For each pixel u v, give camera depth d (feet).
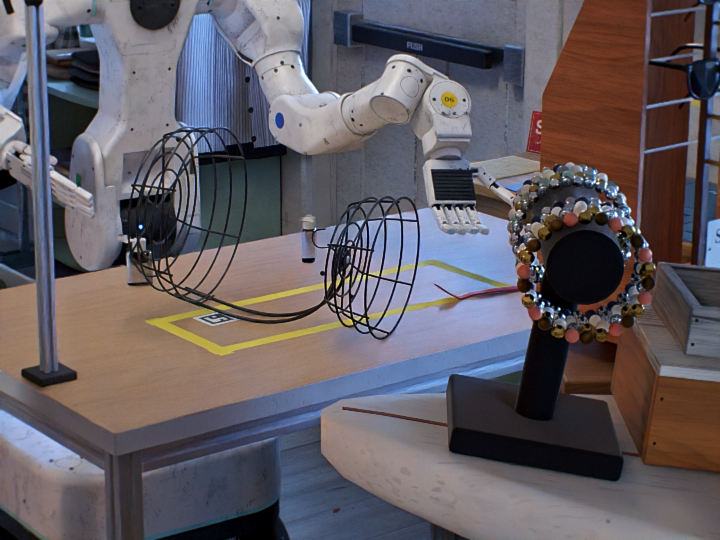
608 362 7.491
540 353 3.533
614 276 3.253
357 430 3.504
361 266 10.674
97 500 11.187
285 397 8.660
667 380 3.538
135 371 8.888
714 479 3.577
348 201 16.320
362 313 9.805
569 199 3.393
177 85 15.058
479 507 3.386
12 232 19.287
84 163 11.229
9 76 11.458
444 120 10.204
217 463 11.583
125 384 8.710
